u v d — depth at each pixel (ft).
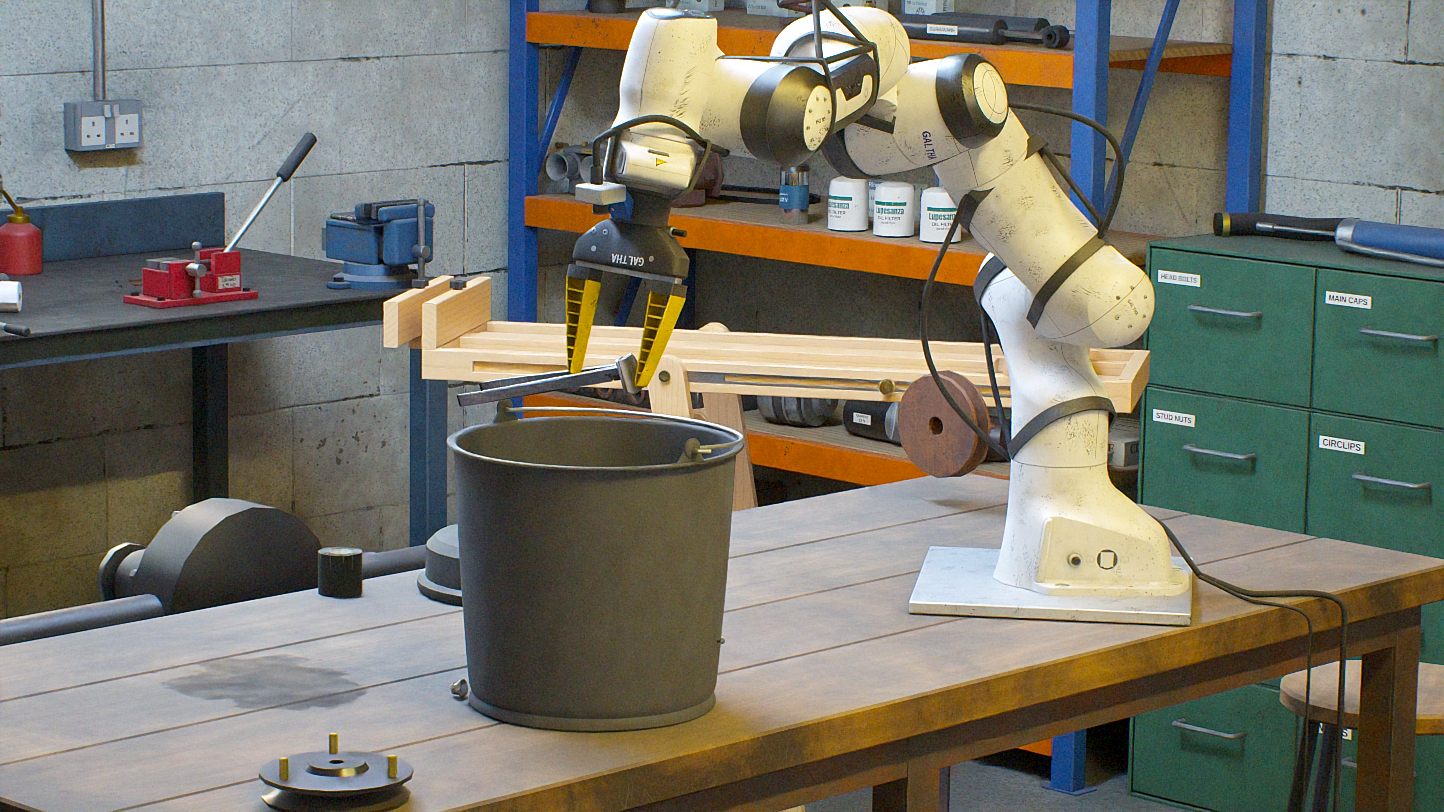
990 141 13.393
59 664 12.657
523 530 11.760
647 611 11.808
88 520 22.725
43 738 11.687
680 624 11.892
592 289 12.009
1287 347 20.667
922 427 15.645
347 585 13.760
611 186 11.728
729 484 12.017
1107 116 23.250
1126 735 23.200
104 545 22.837
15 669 12.576
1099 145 21.224
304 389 23.832
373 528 24.410
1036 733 13.066
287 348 23.687
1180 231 22.947
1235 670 13.891
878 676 12.682
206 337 20.199
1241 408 20.933
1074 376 13.869
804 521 15.334
